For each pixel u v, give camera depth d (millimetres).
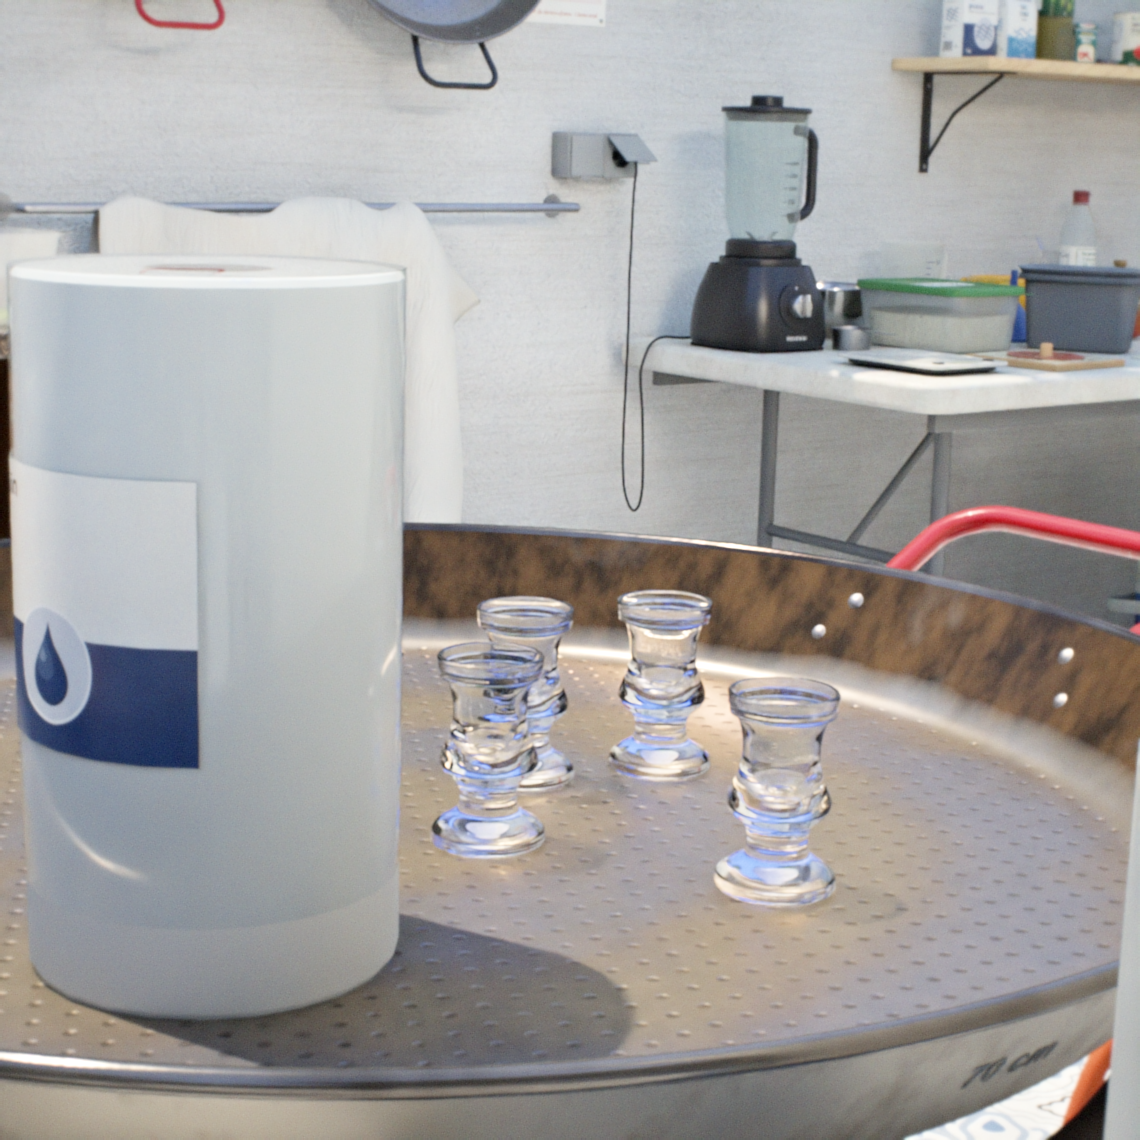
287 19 3112
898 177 3938
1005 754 947
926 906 758
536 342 3496
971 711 983
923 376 3107
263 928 641
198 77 3042
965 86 4004
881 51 3855
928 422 3084
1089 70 3853
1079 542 1068
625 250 3575
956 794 891
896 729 988
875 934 729
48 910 657
